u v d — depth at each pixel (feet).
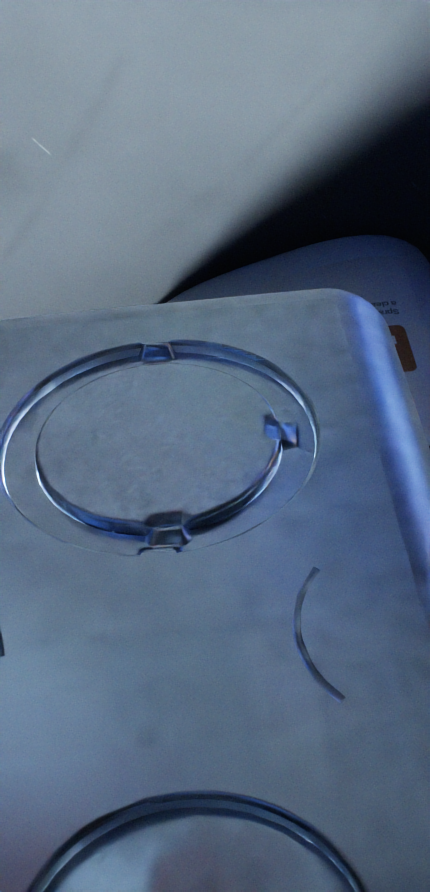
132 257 1.078
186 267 1.093
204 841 0.239
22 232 1.043
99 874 0.235
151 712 0.261
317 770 0.246
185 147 0.991
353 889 0.228
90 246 1.063
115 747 0.254
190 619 0.281
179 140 0.985
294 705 0.259
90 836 0.240
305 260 1.063
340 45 0.928
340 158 1.014
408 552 0.293
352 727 0.254
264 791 0.243
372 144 1.006
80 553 0.300
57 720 0.261
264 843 0.238
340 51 0.933
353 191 1.043
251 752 0.251
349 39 0.925
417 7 0.908
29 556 0.301
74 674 0.270
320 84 0.955
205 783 0.245
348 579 0.287
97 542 0.308
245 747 0.252
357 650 0.270
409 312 0.997
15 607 0.287
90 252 1.068
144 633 0.278
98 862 0.237
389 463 0.318
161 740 0.255
